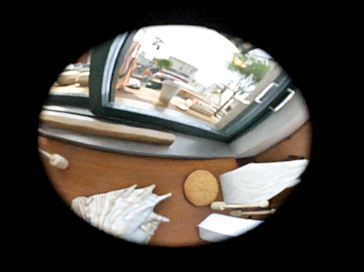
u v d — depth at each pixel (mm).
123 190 78
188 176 144
